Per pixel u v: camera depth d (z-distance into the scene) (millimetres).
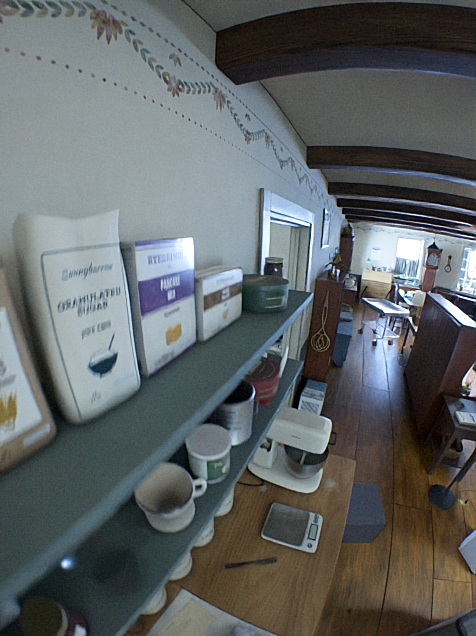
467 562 905
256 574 635
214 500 475
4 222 256
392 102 742
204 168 621
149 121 421
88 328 259
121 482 207
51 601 180
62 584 258
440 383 1976
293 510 858
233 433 618
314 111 984
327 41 381
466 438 1520
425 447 2071
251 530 802
